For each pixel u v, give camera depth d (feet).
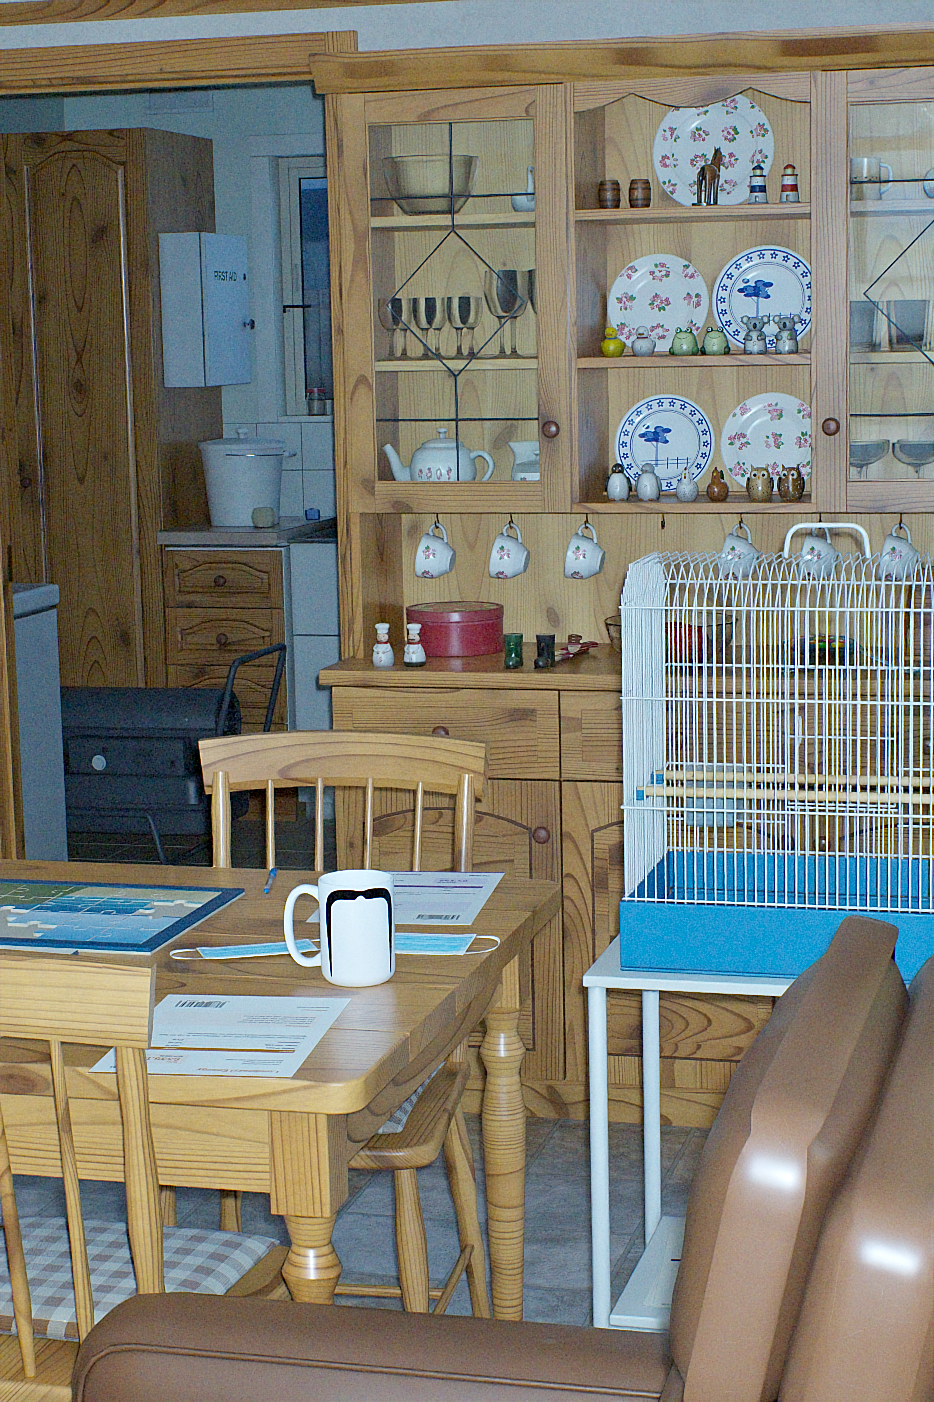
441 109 14.986
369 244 15.239
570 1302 12.489
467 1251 11.643
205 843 23.580
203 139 25.539
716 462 15.851
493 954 9.659
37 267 24.566
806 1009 5.413
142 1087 7.712
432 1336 7.155
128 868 11.281
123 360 24.447
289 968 9.450
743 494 15.621
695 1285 4.894
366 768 11.715
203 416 25.679
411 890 10.711
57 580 24.978
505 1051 10.730
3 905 10.483
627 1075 15.135
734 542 15.176
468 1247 11.689
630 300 15.780
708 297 15.610
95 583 24.875
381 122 15.096
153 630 24.785
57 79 16.742
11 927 10.145
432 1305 12.488
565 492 15.135
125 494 24.649
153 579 24.704
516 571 15.585
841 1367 4.562
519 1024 15.261
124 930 9.998
